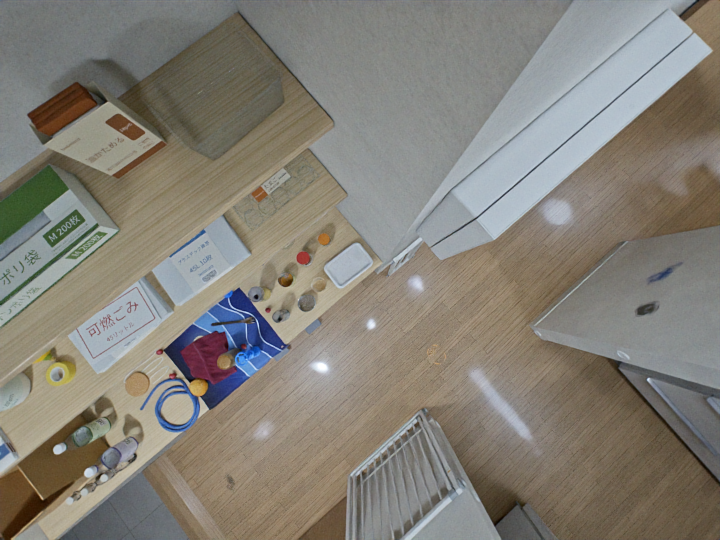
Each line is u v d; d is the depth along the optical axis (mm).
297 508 1981
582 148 467
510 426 2050
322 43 311
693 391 1536
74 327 433
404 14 188
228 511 1975
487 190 456
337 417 2046
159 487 1976
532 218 2211
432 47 188
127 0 379
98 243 427
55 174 411
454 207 486
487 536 1065
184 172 449
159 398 1201
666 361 1173
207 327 1244
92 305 427
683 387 1588
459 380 2080
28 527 1050
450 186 412
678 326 1235
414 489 1484
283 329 1247
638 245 1992
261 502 1983
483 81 173
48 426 746
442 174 293
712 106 2321
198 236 779
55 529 1156
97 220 408
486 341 2111
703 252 1497
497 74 162
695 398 1561
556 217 2213
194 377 1222
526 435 2044
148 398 1202
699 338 1125
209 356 1210
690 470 2029
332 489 1996
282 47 425
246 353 1170
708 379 1055
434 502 1374
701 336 1126
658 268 1642
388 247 885
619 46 457
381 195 539
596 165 2260
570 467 2024
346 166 609
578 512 1994
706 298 1253
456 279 2157
